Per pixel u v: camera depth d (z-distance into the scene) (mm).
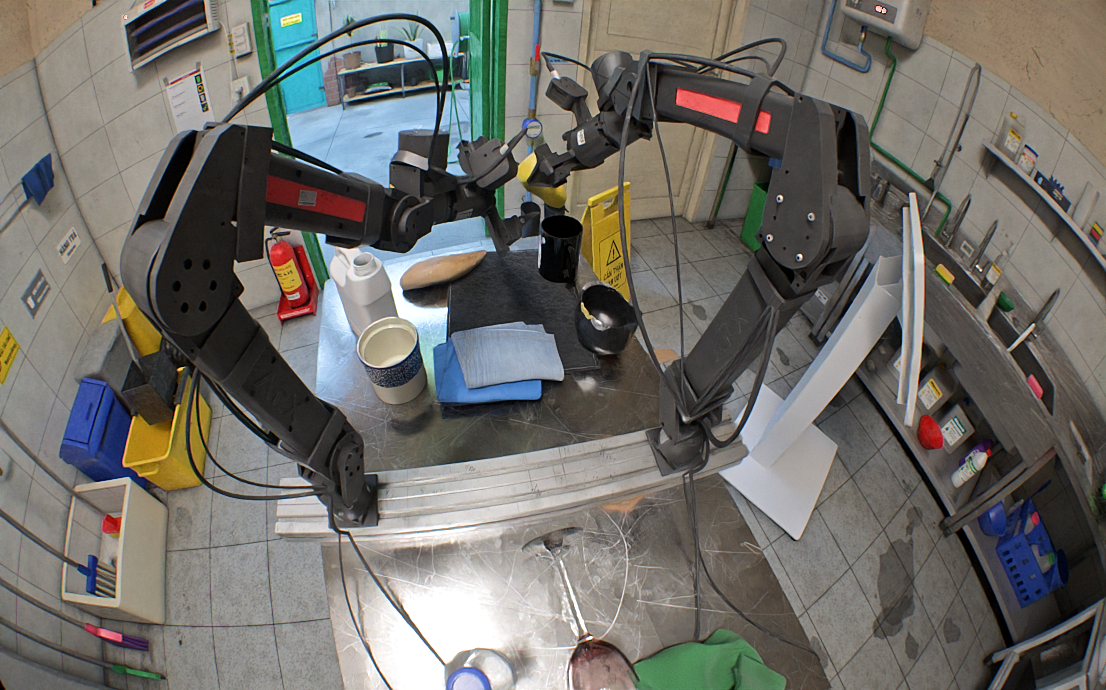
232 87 1028
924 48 1144
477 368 602
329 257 2106
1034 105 627
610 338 637
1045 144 642
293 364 1568
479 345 645
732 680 319
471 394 587
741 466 1395
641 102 374
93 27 427
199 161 140
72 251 810
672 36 1732
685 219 2677
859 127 208
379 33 4062
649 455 526
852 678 794
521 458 509
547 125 1806
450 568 436
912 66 1273
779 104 229
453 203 457
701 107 307
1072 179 534
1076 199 539
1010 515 912
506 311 744
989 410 953
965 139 1126
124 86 714
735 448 537
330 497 358
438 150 401
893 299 775
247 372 221
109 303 1124
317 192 254
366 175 2855
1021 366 953
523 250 879
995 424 919
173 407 1087
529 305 759
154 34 653
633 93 331
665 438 493
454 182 428
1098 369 503
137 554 691
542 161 495
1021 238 938
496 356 632
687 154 2351
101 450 745
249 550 994
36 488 419
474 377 588
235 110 183
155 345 1283
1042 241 809
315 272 1824
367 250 2166
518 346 654
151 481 940
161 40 682
